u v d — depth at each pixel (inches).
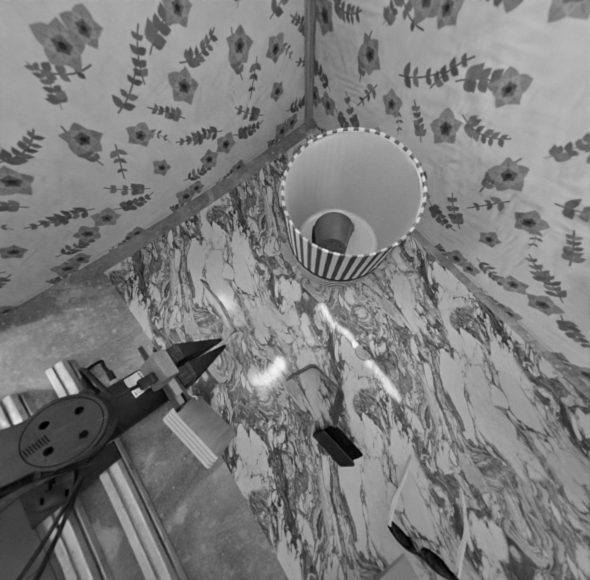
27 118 18.63
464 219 24.78
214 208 32.41
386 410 26.41
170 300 29.73
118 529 24.95
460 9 16.34
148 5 18.05
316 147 21.37
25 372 28.39
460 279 29.43
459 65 17.91
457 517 24.41
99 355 28.55
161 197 29.66
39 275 28.50
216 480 25.49
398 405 26.50
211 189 33.08
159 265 30.78
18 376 28.32
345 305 29.03
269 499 24.99
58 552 23.41
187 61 21.53
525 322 27.33
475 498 24.70
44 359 28.63
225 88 24.92
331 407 26.59
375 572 23.67
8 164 19.91
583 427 25.87
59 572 48.22
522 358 27.33
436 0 17.00
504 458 25.36
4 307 29.23
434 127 21.63
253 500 25.01
